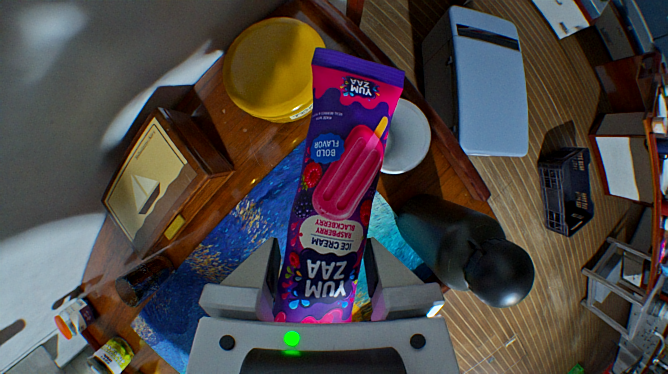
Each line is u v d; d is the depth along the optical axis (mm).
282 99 216
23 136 83
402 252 300
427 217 213
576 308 1288
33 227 142
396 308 87
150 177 216
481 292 126
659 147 308
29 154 100
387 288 94
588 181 918
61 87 101
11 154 75
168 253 313
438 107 895
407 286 95
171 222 230
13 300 114
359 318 320
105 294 342
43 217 157
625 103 694
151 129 207
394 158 251
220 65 265
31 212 131
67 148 151
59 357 383
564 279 1230
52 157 135
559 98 1013
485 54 674
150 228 227
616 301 1303
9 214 92
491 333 1308
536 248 1188
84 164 192
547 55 966
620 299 1301
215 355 66
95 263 329
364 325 80
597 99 977
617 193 943
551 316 1293
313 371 56
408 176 284
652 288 459
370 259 118
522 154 734
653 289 445
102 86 147
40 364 176
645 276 830
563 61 959
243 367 55
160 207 222
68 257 256
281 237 301
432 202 235
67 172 170
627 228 1141
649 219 954
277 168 286
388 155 279
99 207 277
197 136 249
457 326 1292
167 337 347
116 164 254
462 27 660
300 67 210
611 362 1624
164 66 202
